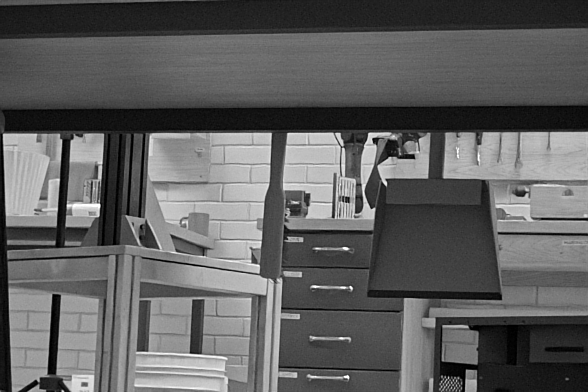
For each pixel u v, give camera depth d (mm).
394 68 2615
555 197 5759
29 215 6209
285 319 5926
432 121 2897
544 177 6432
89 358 6839
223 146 6819
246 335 6683
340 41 2450
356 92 2812
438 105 2891
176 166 6839
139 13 2268
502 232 5764
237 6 2233
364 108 2932
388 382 5800
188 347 6738
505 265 6062
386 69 2625
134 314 2911
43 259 3036
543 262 5904
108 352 2896
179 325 6761
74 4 2295
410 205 2972
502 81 2674
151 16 2263
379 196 2934
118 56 2616
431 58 2534
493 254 2910
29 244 6876
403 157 6277
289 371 5896
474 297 2899
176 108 3022
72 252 2986
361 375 5828
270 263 2966
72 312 6886
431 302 6294
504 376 3894
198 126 3006
